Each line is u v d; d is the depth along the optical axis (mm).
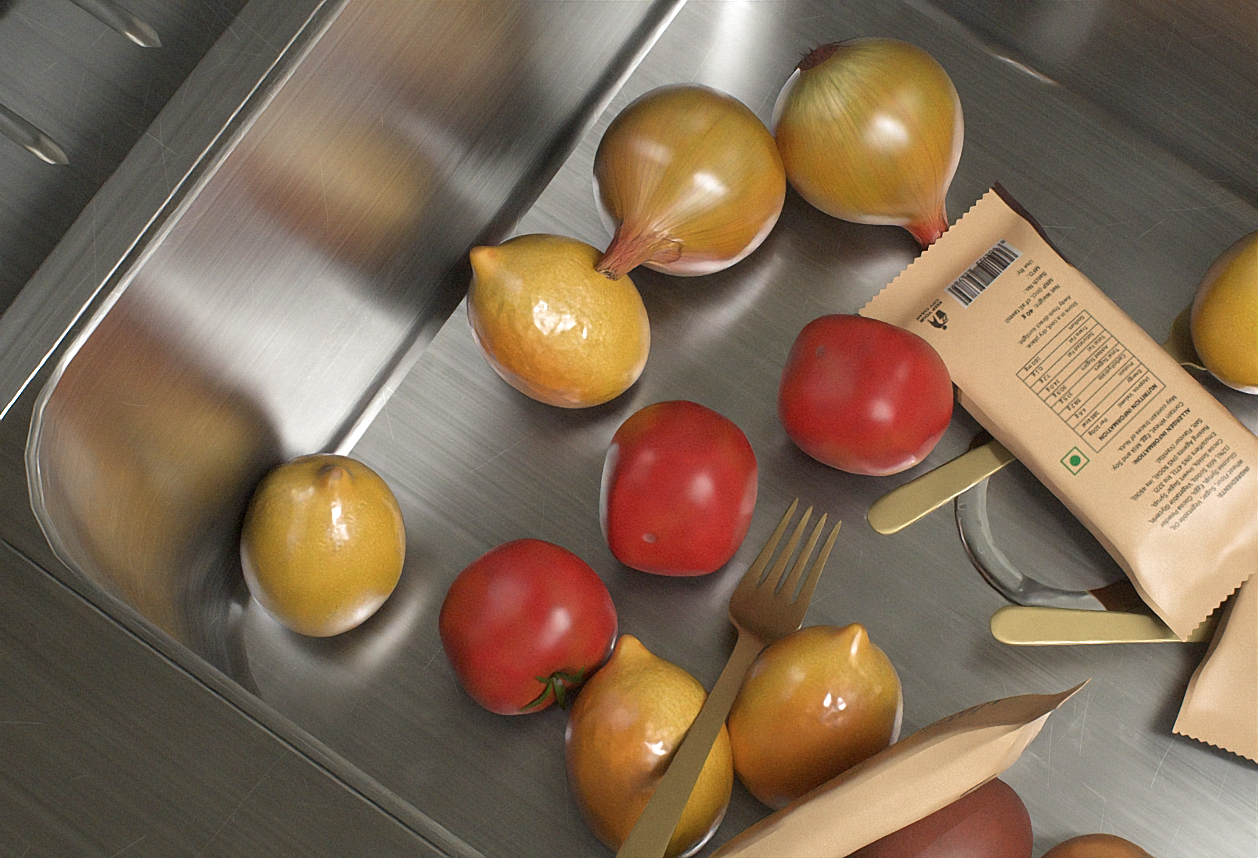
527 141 1070
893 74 1041
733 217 1038
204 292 867
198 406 920
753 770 999
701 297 1092
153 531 940
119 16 832
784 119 1055
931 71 1050
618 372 1042
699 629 1056
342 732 1046
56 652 780
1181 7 1011
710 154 1032
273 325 939
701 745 981
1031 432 1040
